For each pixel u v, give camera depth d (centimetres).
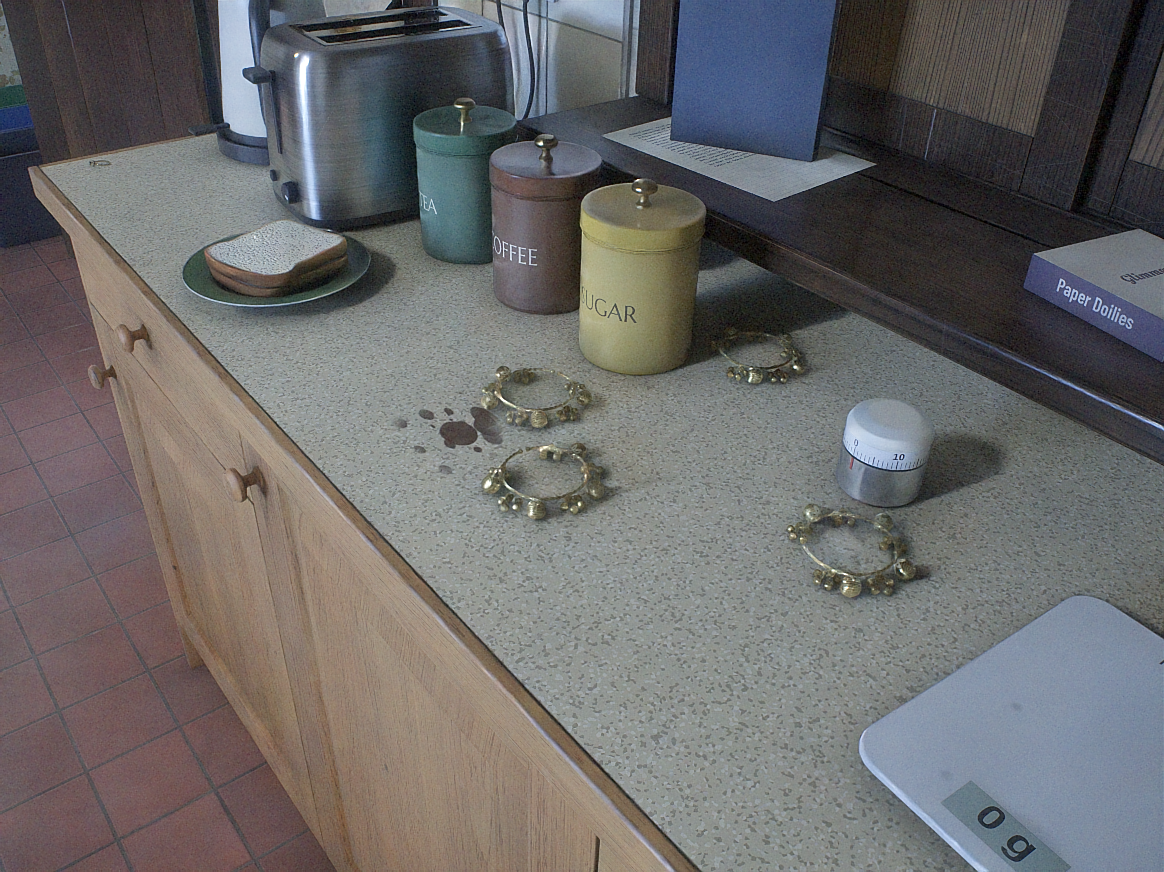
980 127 98.4
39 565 197.5
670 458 77.3
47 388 250.3
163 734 165.3
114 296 121.6
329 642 96.4
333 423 79.9
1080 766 52.5
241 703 147.5
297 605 101.4
